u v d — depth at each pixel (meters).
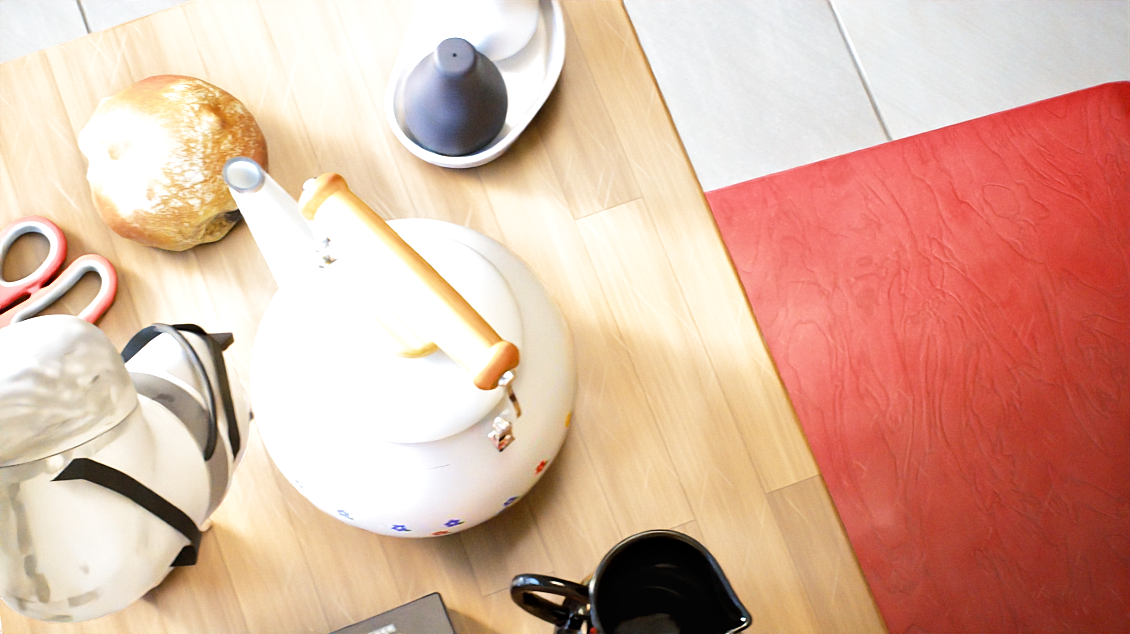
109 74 1.649
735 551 1.572
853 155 1.960
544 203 1.633
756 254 1.928
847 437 1.885
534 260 1.622
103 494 1.141
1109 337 1.912
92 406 1.138
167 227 1.582
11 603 1.163
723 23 2.489
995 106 2.472
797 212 1.941
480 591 1.561
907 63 2.482
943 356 1.904
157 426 1.189
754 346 1.610
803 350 1.904
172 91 1.589
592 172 1.640
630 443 1.590
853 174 1.953
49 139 1.636
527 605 1.475
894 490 1.874
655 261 1.624
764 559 1.571
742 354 1.609
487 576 1.563
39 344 1.139
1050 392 1.899
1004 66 2.484
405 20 1.666
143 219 1.577
